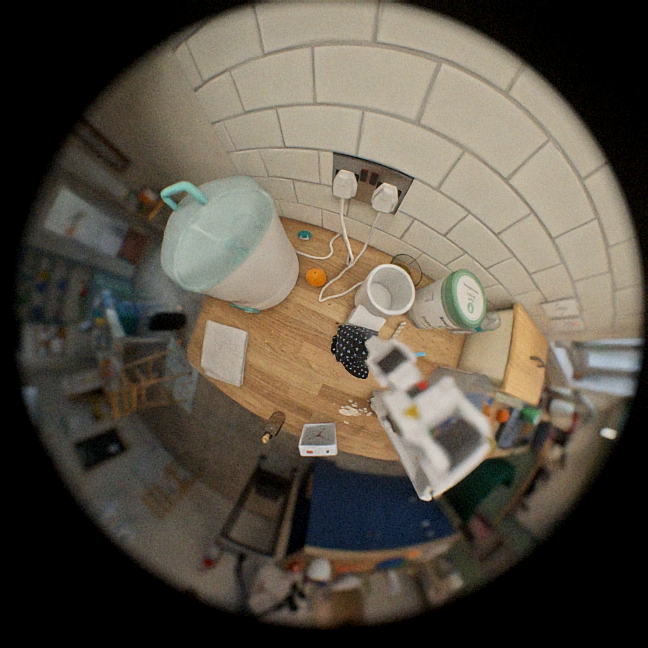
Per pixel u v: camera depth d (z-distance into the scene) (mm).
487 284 231
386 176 156
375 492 688
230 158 184
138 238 1563
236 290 187
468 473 462
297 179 232
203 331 338
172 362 1165
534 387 134
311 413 308
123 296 843
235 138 133
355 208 263
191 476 812
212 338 325
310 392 317
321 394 316
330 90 55
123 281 1083
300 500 707
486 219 122
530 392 133
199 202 94
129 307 711
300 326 341
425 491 57
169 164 174
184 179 256
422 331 338
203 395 1121
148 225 1335
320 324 342
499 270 175
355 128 102
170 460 795
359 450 288
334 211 299
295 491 929
